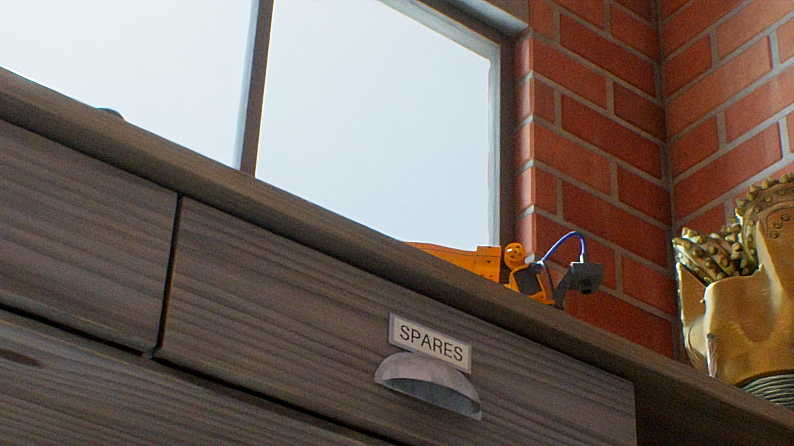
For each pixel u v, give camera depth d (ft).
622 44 7.741
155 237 3.241
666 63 7.804
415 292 3.683
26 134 3.138
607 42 7.645
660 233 7.243
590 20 7.623
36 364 3.150
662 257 7.173
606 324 6.695
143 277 3.177
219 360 3.214
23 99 3.092
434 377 3.480
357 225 3.556
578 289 5.184
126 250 3.178
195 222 3.329
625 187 7.227
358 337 3.499
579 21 7.575
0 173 3.057
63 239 3.088
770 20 7.198
